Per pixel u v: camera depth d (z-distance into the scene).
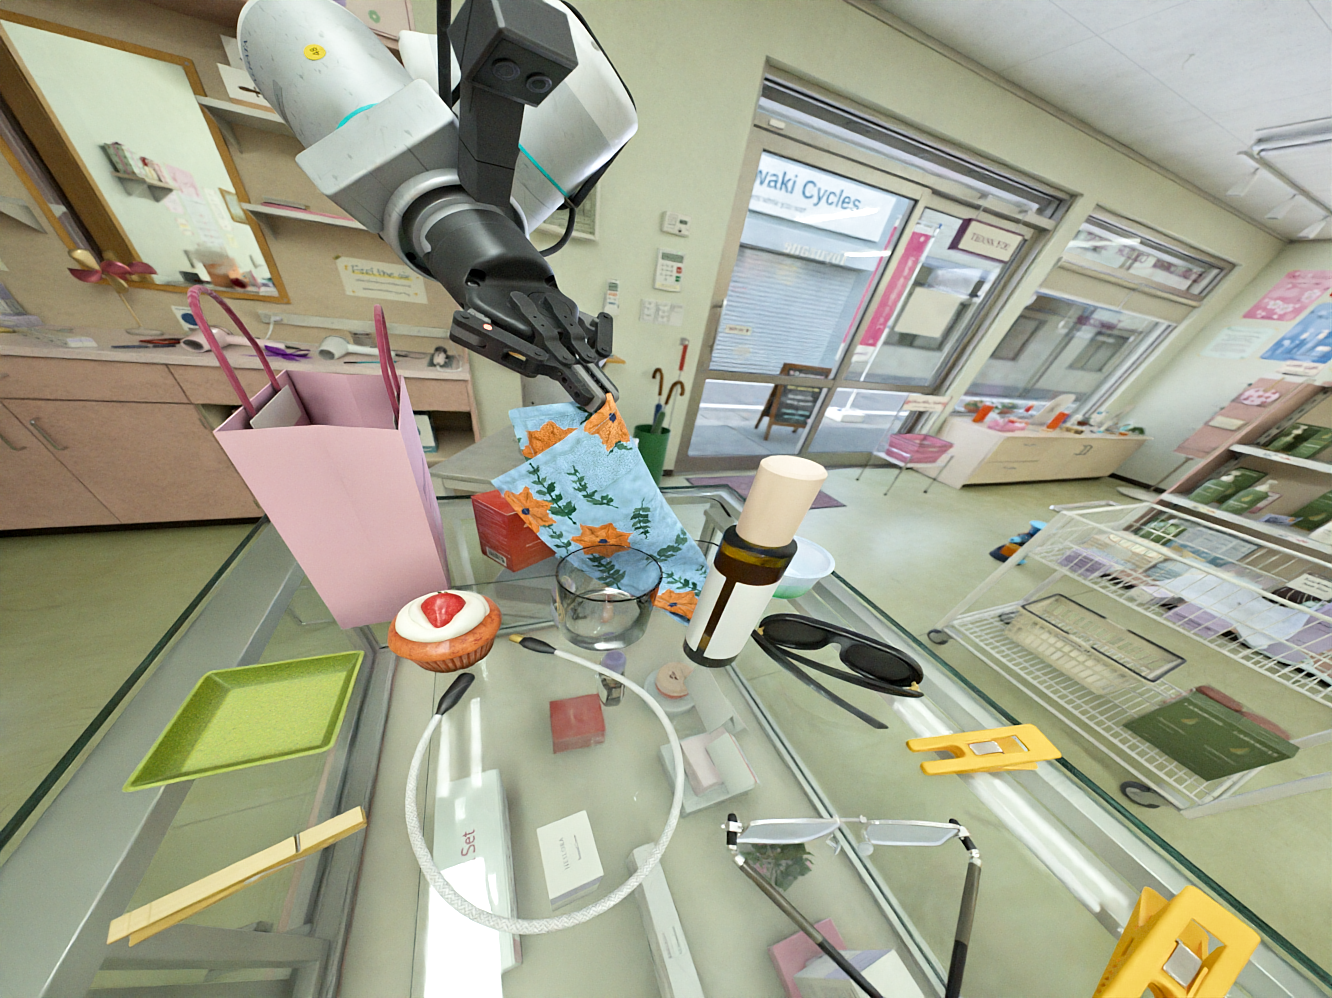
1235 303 3.443
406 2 1.024
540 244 1.643
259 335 1.540
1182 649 1.754
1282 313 3.248
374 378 0.360
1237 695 1.540
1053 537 1.180
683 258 1.829
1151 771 1.199
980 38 1.560
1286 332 3.243
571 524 0.347
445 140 0.239
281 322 1.520
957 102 1.779
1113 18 1.383
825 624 0.345
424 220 0.270
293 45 0.249
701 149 1.602
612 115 0.325
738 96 1.529
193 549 1.507
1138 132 2.026
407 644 0.279
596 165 0.363
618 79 0.310
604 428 0.294
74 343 1.144
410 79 0.275
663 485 2.586
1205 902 0.218
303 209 1.258
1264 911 0.916
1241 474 1.899
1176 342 3.634
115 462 1.342
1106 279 2.822
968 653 1.553
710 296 2.008
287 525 0.261
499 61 0.194
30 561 1.354
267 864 0.194
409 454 0.273
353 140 0.235
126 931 0.168
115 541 1.491
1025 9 1.398
